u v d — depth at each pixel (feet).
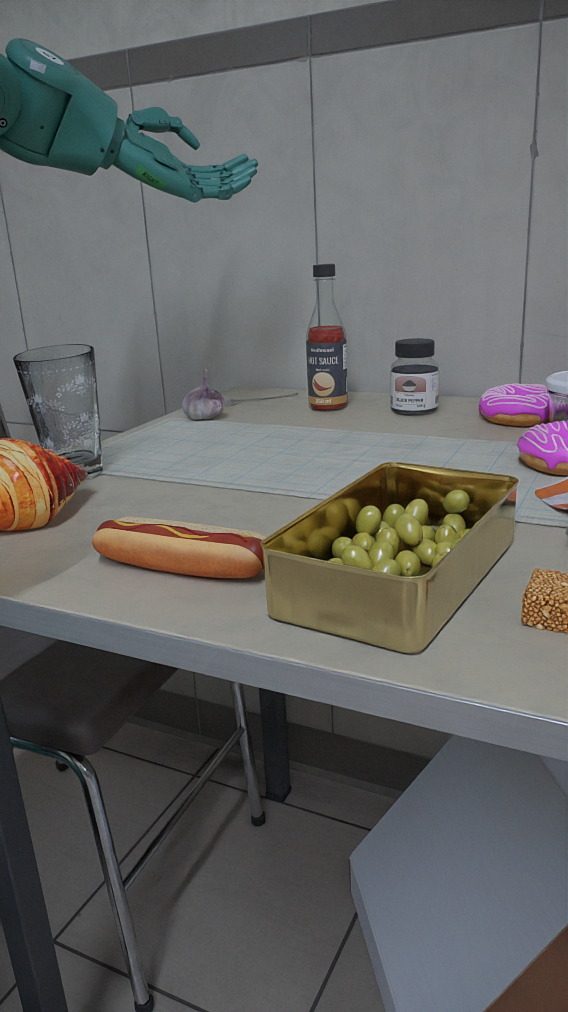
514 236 3.270
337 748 4.692
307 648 1.526
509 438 2.858
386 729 4.474
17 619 1.813
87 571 1.931
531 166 3.151
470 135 3.213
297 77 3.445
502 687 1.366
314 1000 3.420
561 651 1.467
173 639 1.605
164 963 3.632
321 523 1.818
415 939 3.213
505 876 3.001
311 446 2.877
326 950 3.651
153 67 3.731
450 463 2.591
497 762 3.359
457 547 1.552
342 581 1.504
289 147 3.569
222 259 3.917
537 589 1.555
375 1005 3.384
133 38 3.726
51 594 1.817
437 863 3.338
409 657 1.475
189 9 3.557
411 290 3.542
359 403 3.531
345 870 4.094
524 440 2.471
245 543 1.793
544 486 2.274
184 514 2.279
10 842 2.537
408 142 3.330
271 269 3.816
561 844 2.867
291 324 3.869
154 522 1.969
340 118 3.423
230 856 4.227
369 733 4.541
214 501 2.373
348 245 3.602
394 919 3.374
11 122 2.429
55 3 3.846
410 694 1.385
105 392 4.553
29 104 2.470
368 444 2.862
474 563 1.679
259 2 3.408
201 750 5.098
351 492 1.933
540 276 3.278
